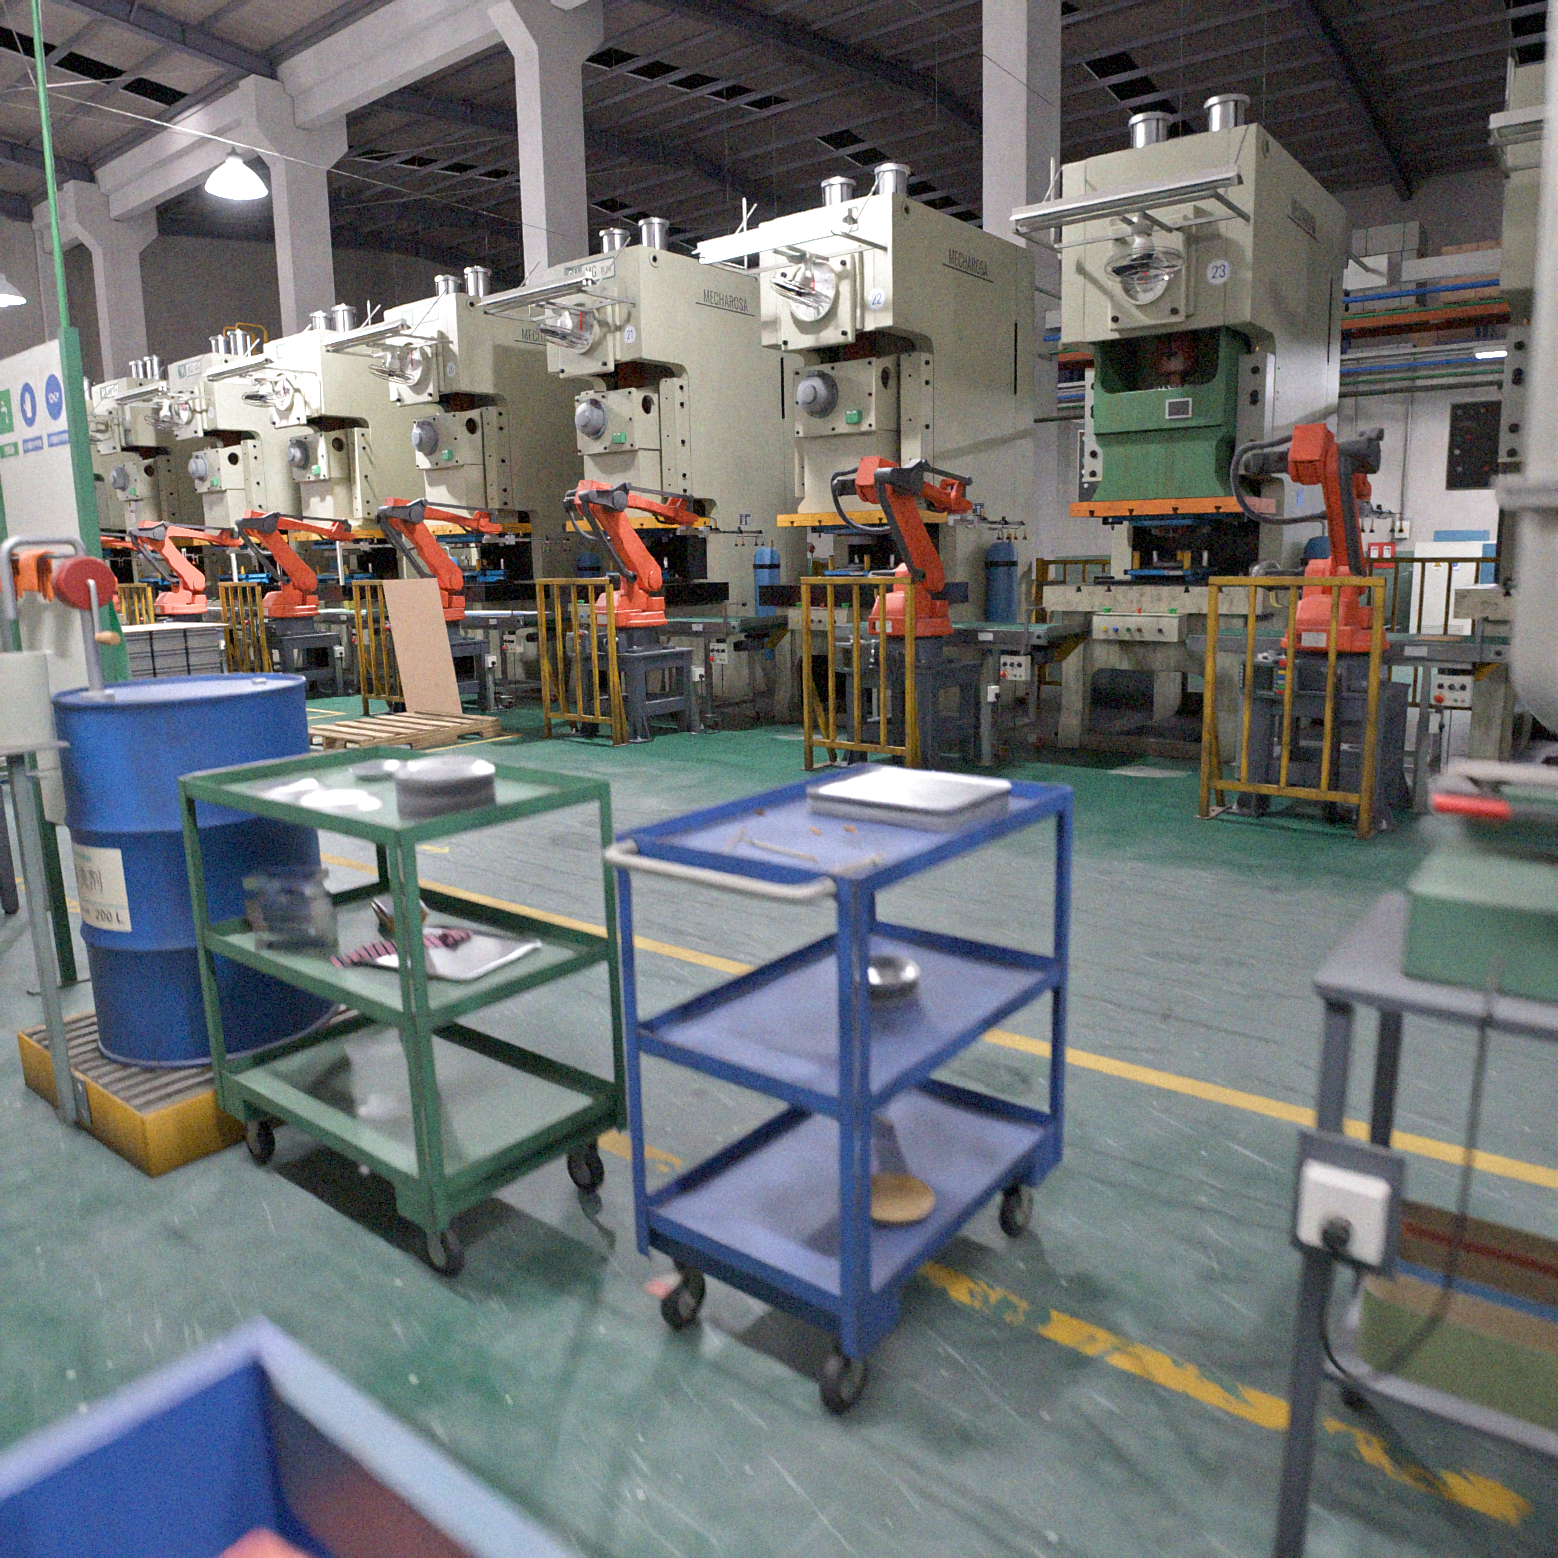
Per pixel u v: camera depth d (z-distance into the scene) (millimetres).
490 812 2038
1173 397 6875
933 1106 2332
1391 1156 1289
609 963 2304
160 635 10360
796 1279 1736
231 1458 721
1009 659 7065
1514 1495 1548
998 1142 2182
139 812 2569
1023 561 9714
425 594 9436
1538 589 1062
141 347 22780
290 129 17696
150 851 2587
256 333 28211
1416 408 13037
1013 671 7061
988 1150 2154
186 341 26893
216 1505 715
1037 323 10886
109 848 2593
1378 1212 1273
